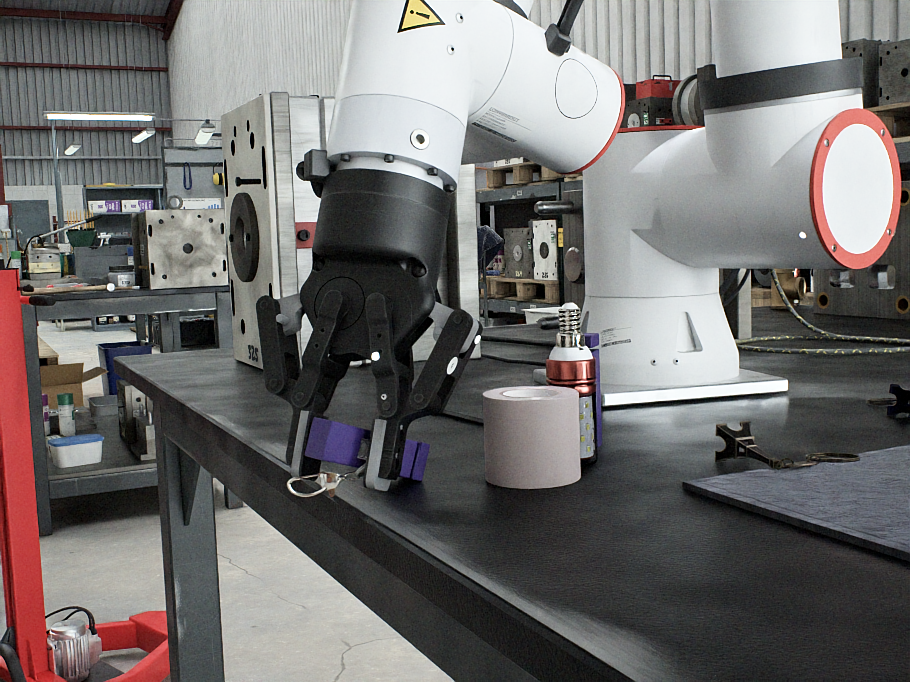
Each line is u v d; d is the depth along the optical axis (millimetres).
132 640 2690
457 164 611
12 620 2390
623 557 460
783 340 1292
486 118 651
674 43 7381
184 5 21509
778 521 507
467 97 617
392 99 586
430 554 474
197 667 1357
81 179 22749
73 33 22494
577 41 8479
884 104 4954
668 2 7398
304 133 1126
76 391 6302
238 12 17756
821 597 402
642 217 860
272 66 16190
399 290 589
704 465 631
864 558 447
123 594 3181
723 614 388
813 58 755
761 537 482
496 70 629
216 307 4075
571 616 392
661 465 635
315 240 597
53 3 21543
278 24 15747
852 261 769
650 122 6593
